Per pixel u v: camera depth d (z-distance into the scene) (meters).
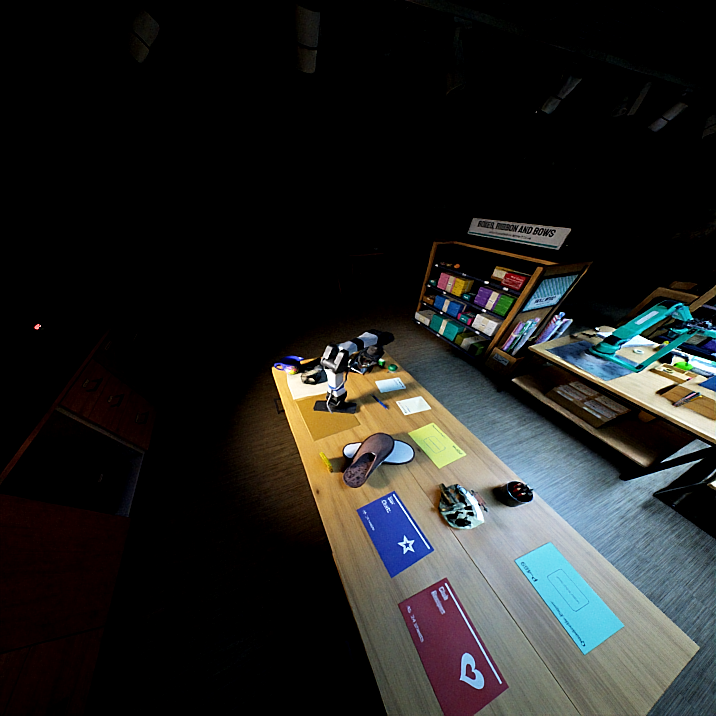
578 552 0.709
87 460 1.322
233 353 2.873
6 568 0.802
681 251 5.014
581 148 6.797
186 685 0.951
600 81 3.421
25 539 0.878
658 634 0.579
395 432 1.055
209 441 1.870
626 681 0.523
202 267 2.449
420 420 1.112
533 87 3.617
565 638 0.572
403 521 0.769
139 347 2.396
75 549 1.024
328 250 4.092
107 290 2.779
